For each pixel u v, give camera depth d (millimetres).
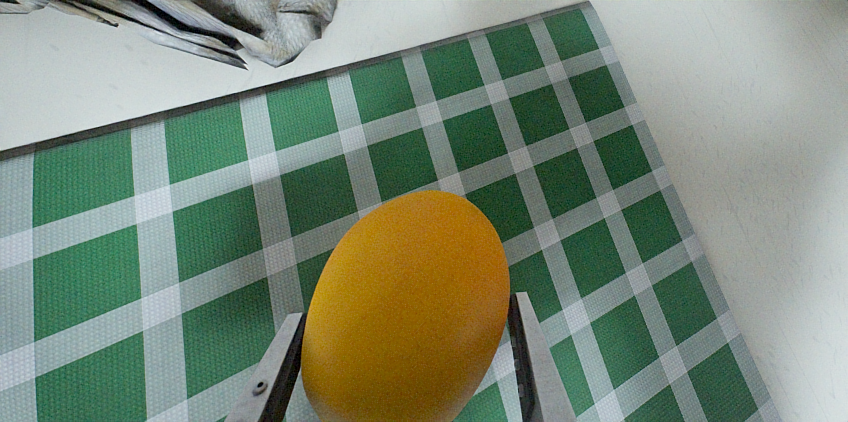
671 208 191
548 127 191
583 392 156
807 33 264
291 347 105
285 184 155
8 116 145
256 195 151
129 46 161
